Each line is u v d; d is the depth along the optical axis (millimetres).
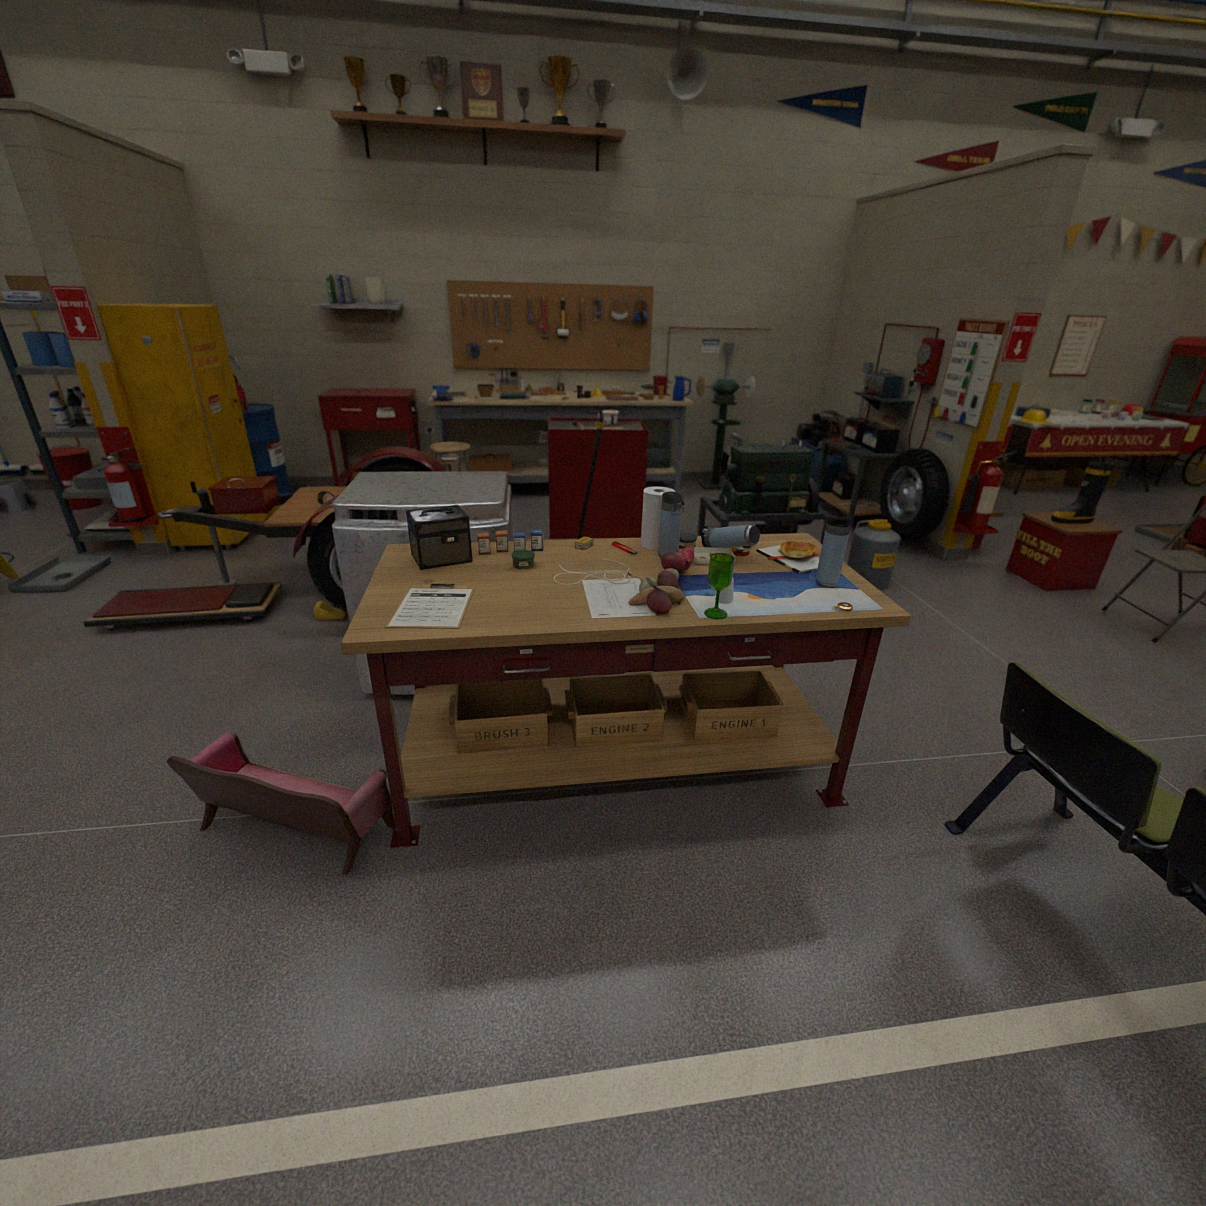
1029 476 6758
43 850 2173
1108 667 3464
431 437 6179
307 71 4833
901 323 5231
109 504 5560
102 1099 1516
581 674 2026
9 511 5326
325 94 4908
